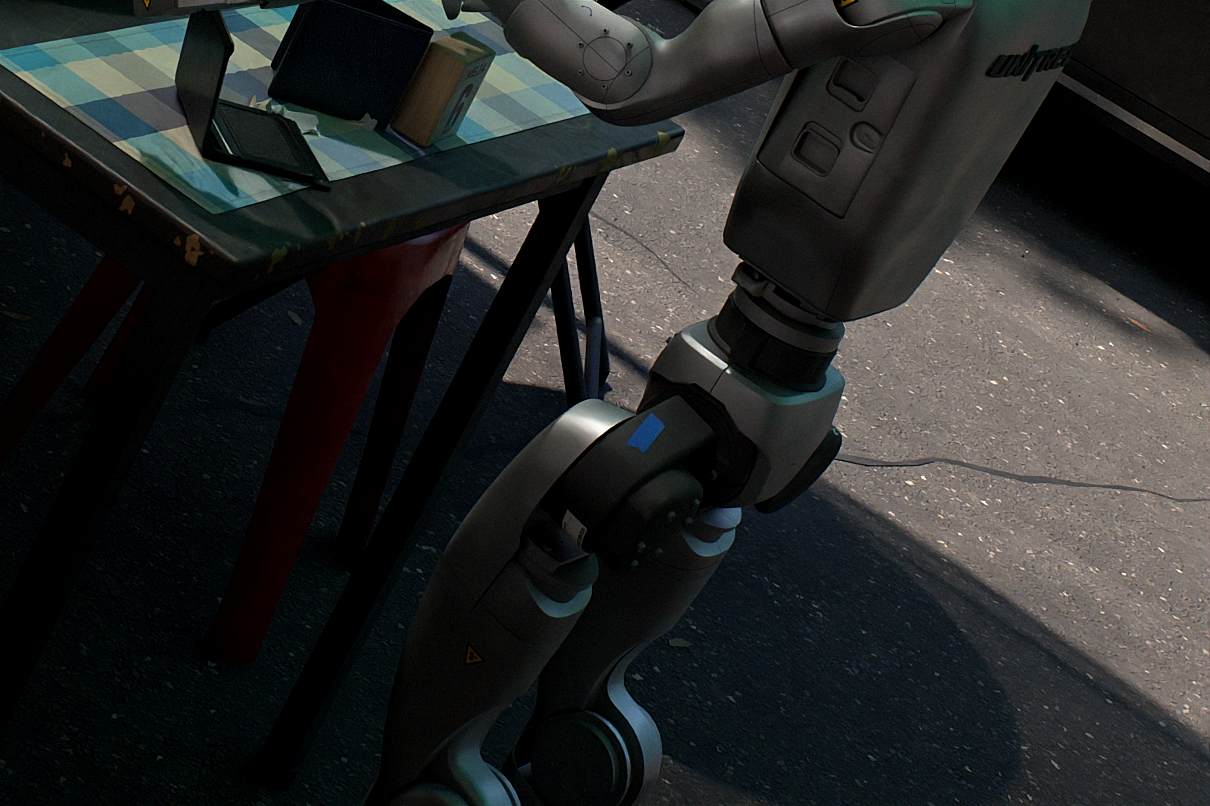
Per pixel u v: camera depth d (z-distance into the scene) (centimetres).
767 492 252.9
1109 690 417.3
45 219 406.6
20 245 397.5
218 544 355.0
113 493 247.8
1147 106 558.0
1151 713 416.6
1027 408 490.2
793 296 252.9
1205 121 552.7
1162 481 487.4
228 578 349.6
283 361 400.0
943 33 233.4
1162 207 607.8
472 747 256.2
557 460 244.7
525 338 436.0
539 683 275.9
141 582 341.5
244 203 243.7
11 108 242.6
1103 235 578.5
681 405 248.8
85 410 368.5
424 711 253.1
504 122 281.2
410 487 309.0
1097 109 562.8
